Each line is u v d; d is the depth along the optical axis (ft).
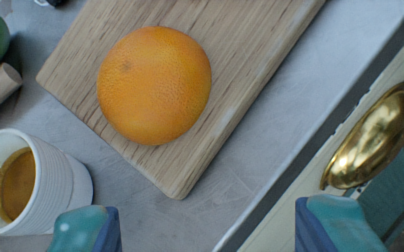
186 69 0.988
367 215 2.113
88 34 1.216
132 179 1.138
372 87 1.165
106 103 1.029
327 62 1.000
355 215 0.348
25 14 1.419
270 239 1.330
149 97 0.978
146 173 1.058
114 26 1.186
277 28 0.999
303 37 1.035
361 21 0.989
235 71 1.018
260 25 1.017
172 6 1.125
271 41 0.999
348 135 1.247
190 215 1.055
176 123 1.007
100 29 1.203
